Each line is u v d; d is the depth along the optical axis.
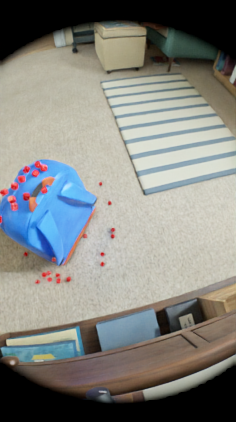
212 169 0.996
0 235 0.846
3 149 1.084
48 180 0.435
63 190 0.502
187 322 0.548
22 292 0.738
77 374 0.199
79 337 0.545
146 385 0.147
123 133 1.109
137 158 1.025
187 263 0.790
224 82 1.388
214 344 0.169
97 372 0.198
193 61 1.602
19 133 1.142
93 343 0.566
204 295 0.598
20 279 0.761
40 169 0.472
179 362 0.157
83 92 1.324
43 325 0.684
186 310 0.565
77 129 1.142
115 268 0.784
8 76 1.526
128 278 0.766
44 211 0.466
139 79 1.389
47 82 1.412
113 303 0.725
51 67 1.539
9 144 1.101
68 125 1.160
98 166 1.015
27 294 0.735
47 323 0.688
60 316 0.701
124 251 0.814
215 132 1.125
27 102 1.292
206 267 0.781
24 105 1.277
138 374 0.154
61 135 1.121
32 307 0.713
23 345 0.501
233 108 1.264
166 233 0.849
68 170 0.510
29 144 1.095
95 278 0.766
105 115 1.198
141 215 0.888
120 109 1.210
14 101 1.310
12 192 0.464
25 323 0.685
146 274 0.773
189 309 0.566
